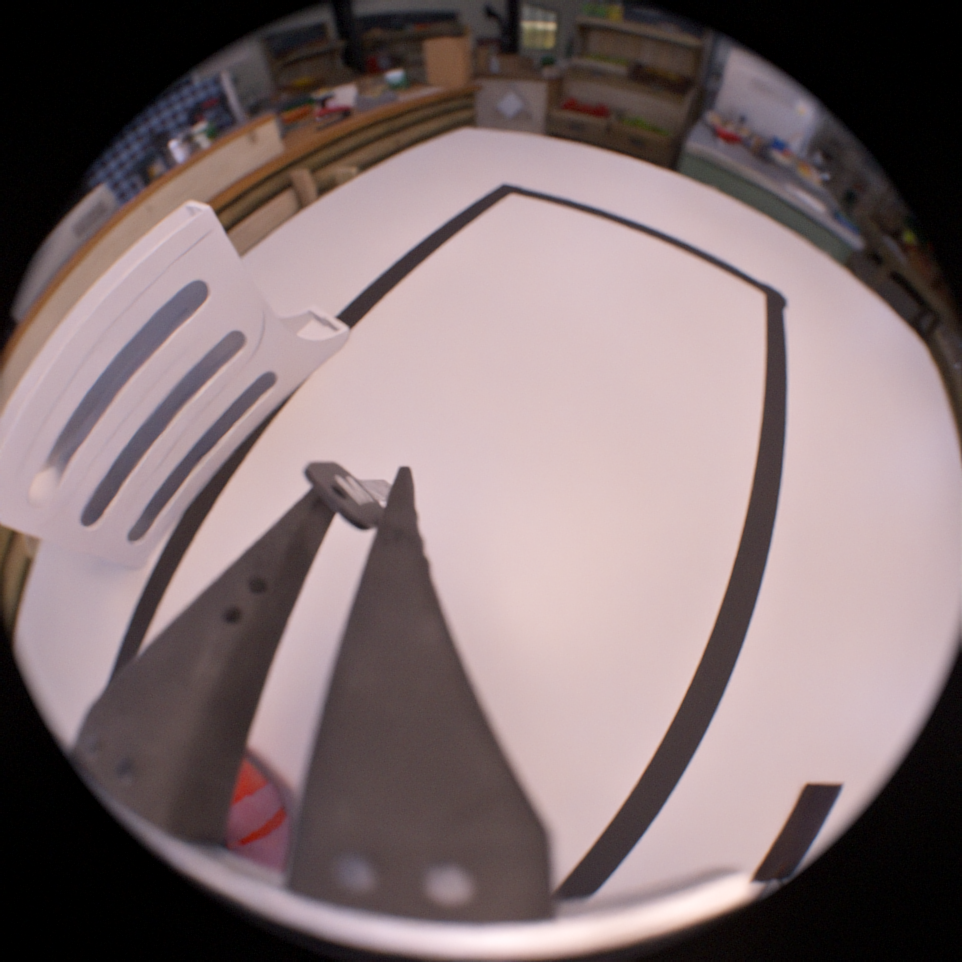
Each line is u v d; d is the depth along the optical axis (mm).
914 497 229
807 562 218
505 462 259
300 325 316
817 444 259
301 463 264
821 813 118
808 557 220
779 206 621
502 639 213
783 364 297
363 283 347
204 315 176
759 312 328
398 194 441
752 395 280
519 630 215
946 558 192
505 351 299
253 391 293
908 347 337
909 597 188
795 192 555
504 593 225
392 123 729
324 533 86
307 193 629
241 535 242
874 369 304
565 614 218
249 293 196
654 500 245
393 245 376
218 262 160
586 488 250
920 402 285
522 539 238
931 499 225
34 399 90
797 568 217
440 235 379
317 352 288
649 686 196
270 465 265
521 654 209
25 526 104
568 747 184
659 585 222
